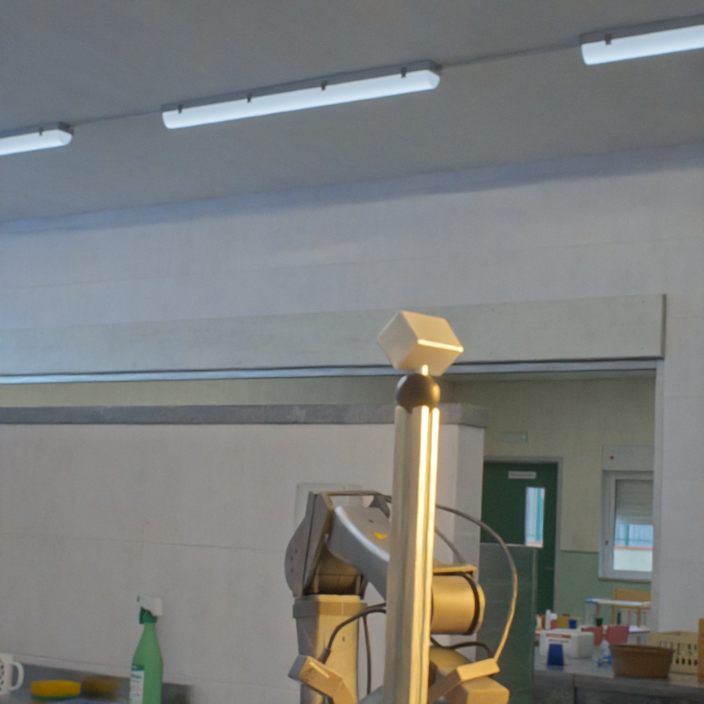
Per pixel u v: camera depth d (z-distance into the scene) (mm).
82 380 7426
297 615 1568
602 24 4399
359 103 5343
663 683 4672
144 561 3605
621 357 5690
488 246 6113
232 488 3476
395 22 4472
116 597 3642
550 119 5425
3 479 3931
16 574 3855
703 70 4778
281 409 3413
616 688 4760
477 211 6166
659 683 4679
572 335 5797
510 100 5213
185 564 3528
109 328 7262
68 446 3807
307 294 6625
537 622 11270
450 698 1300
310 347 6532
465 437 3172
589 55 4480
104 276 7378
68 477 3792
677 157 5677
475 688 1284
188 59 4932
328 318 6496
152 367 7063
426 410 876
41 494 3841
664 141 5644
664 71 4808
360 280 6466
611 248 5788
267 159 6231
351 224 6535
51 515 3809
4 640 3849
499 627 3466
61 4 4461
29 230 7744
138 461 3660
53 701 3449
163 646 3534
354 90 4977
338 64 4905
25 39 4808
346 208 6562
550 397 14345
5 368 7657
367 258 6460
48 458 3843
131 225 7317
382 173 6375
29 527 3850
